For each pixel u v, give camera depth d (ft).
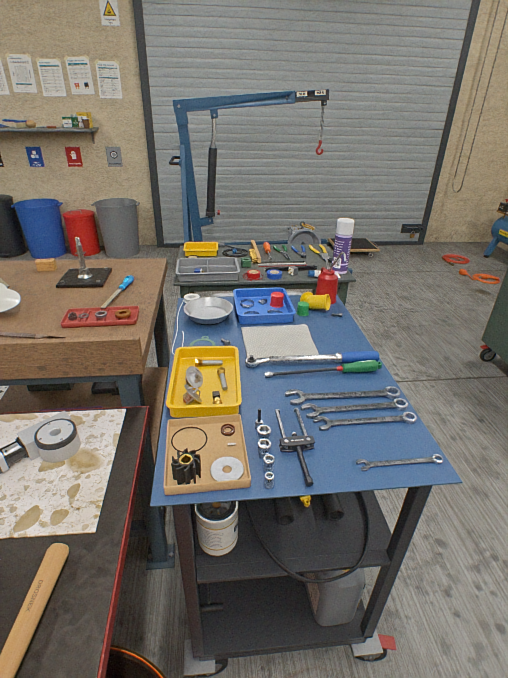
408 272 13.003
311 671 3.790
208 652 3.446
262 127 12.957
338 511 3.256
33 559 2.062
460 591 4.451
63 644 1.738
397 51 12.218
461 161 14.421
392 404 2.909
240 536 3.091
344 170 13.917
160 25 11.321
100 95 12.267
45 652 1.709
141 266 4.824
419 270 13.185
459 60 12.479
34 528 2.204
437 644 3.998
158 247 14.635
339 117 13.029
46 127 12.238
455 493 5.600
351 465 2.446
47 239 13.097
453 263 13.858
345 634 3.586
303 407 2.864
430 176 14.335
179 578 4.525
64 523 2.235
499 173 14.785
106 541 2.159
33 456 2.615
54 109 12.330
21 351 2.938
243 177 13.701
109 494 2.419
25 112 12.287
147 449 3.693
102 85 12.138
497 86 13.245
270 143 13.234
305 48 11.949
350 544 3.051
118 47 11.690
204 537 2.825
